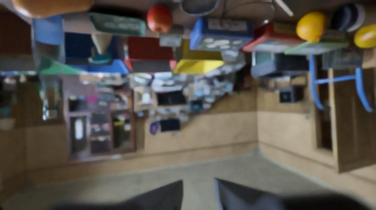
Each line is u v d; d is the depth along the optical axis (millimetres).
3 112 2775
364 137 2212
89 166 3731
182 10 368
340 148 2044
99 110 3578
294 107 3599
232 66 3130
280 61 1284
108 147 3819
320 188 2951
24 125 3413
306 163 3381
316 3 343
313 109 3165
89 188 3334
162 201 59
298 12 375
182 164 4298
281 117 3996
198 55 966
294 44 523
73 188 3368
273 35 457
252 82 4433
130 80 3362
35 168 3457
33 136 3465
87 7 321
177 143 4293
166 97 3857
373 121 2262
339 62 638
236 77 4355
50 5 274
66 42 786
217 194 90
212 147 4538
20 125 3311
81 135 3676
